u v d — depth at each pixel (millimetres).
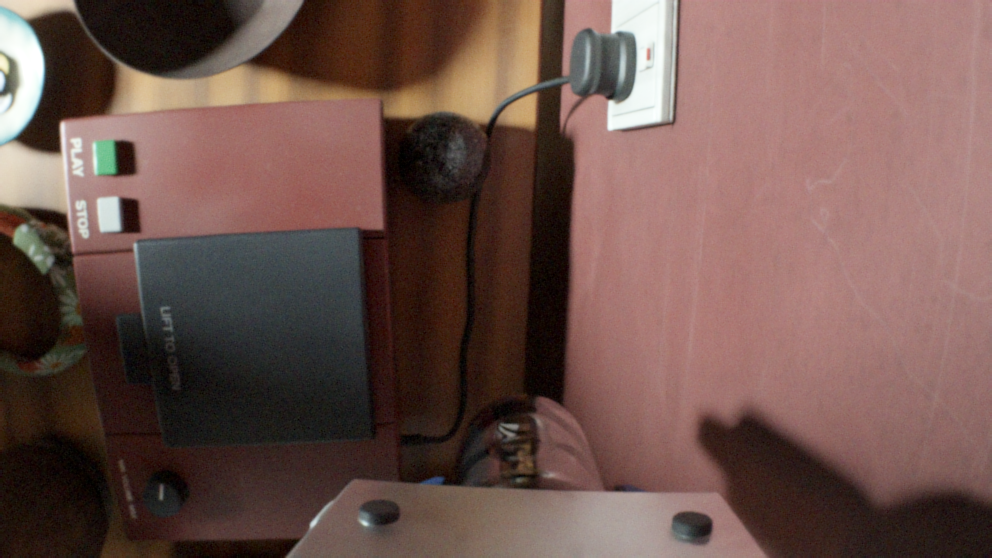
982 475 116
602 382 383
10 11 360
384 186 381
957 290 126
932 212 133
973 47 116
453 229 477
